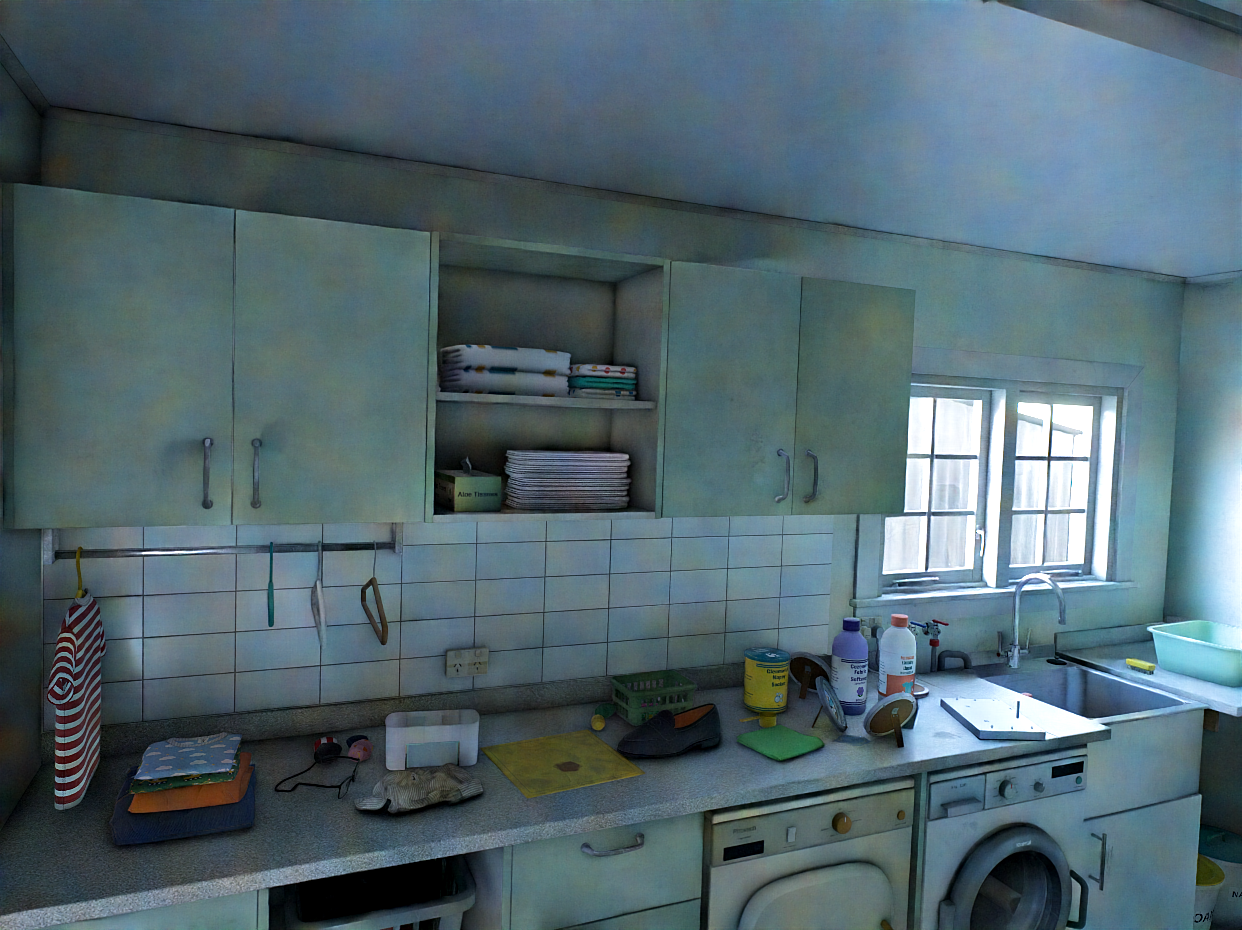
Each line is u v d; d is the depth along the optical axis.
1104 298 3.205
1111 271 3.205
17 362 1.578
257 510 1.758
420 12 1.352
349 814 1.713
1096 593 3.260
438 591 2.248
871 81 1.562
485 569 2.296
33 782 1.810
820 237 2.675
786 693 2.420
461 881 1.810
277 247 1.744
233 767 1.714
